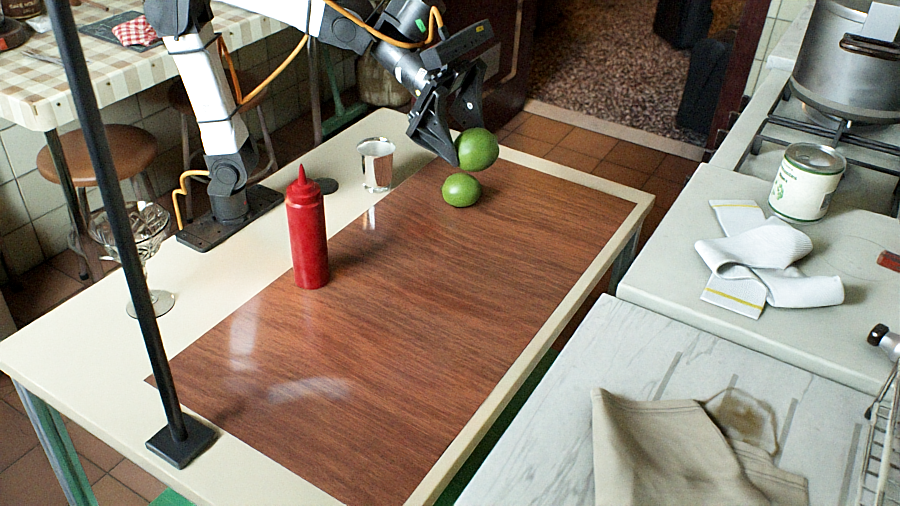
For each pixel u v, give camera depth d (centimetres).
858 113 121.5
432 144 106.0
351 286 114.8
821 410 74.2
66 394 95.9
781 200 98.1
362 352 103.5
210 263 118.5
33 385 97.9
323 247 110.4
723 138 135.7
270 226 127.2
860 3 115.3
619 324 83.6
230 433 91.6
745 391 76.0
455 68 102.2
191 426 90.9
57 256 230.9
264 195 133.0
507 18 279.9
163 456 87.5
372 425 93.2
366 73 308.2
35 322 106.5
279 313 109.4
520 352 104.4
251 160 120.7
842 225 98.2
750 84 264.7
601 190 139.7
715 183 105.9
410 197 135.6
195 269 117.2
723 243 92.2
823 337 80.6
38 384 97.1
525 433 70.8
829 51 120.6
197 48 107.0
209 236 122.6
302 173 103.7
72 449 116.1
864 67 117.6
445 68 101.1
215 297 112.0
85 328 105.8
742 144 122.8
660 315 85.0
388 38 101.4
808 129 124.7
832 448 70.5
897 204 106.5
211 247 121.3
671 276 88.4
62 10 57.5
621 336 82.0
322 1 100.7
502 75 293.7
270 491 85.3
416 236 125.9
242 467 87.8
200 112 113.9
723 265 89.0
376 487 86.0
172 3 101.6
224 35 184.6
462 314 110.4
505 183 140.5
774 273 88.0
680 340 81.8
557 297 114.2
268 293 112.9
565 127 310.6
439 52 94.4
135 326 106.4
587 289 117.5
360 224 128.2
